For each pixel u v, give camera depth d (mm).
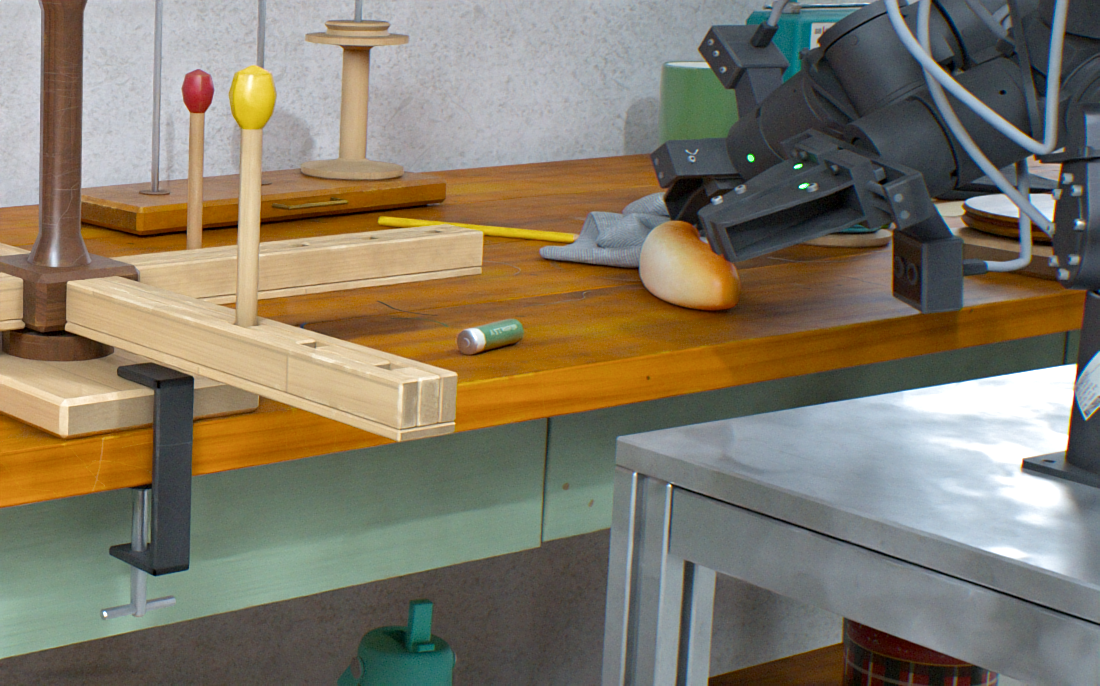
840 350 1340
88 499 1118
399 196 1764
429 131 2030
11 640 1107
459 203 1818
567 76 2111
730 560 1100
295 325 1323
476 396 1184
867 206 1206
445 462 1246
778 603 2411
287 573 1197
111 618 1103
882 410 1222
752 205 1231
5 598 1101
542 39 2086
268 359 977
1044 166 2085
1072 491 1064
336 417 940
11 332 1138
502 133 2078
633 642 1170
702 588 1155
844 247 1614
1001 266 1248
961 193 1856
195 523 1158
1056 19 1101
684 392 1272
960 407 1231
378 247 1241
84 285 1103
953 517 1019
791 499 1060
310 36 1773
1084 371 1087
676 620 1149
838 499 1046
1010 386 1283
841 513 1035
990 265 1248
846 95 1398
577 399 1226
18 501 1037
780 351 1311
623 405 1316
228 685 2011
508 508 1279
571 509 1307
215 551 1168
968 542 981
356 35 1760
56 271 1118
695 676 1163
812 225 1226
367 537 1224
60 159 1127
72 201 1133
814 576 1055
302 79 1941
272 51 1918
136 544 1103
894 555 1012
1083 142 1066
